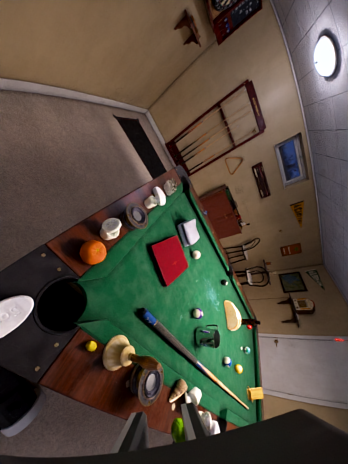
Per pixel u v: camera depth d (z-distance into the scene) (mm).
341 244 2051
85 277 357
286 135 2090
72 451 717
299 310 2518
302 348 2212
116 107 1912
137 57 1365
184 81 2113
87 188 1274
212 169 2752
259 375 1431
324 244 2732
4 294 234
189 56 1786
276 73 1739
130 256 543
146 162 2166
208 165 2734
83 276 353
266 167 2430
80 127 1361
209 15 1185
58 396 762
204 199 2823
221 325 1055
